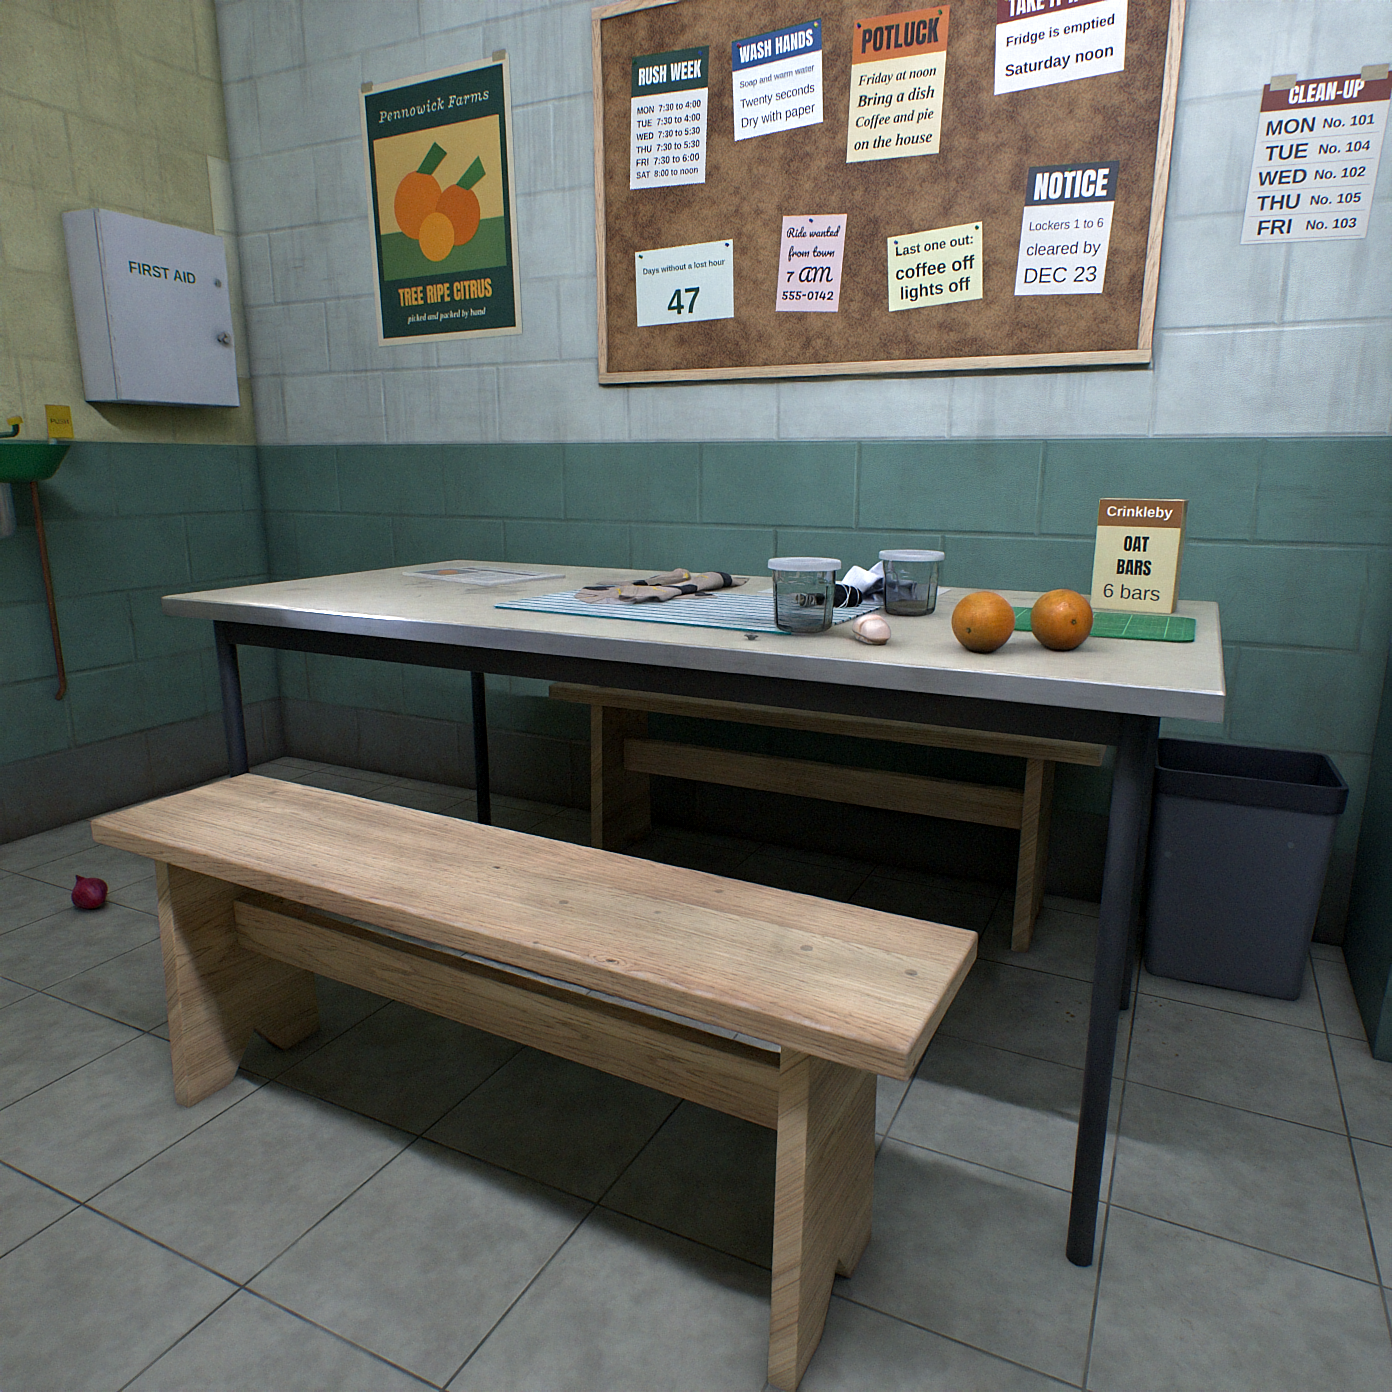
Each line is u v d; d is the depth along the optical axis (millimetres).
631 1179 1363
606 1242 1252
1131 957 1771
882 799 2188
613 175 2385
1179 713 1007
